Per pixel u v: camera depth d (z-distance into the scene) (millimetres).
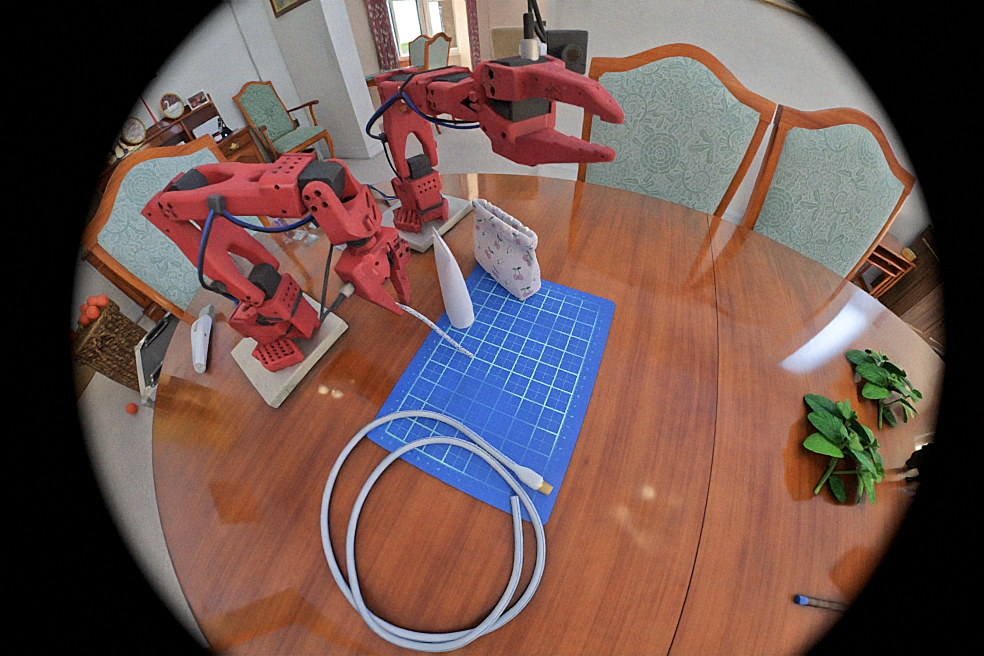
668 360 331
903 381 252
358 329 374
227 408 306
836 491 208
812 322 354
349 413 306
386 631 176
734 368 319
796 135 396
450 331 364
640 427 287
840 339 332
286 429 293
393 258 260
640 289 398
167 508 219
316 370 339
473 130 2792
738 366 320
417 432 291
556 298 389
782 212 497
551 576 213
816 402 272
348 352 353
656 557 214
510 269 356
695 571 201
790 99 926
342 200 211
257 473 261
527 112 152
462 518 245
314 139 2063
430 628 186
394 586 207
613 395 310
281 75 1831
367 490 253
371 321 381
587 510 245
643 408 299
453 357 342
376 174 2275
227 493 243
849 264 479
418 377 328
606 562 216
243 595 182
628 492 251
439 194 411
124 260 368
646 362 331
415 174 367
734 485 242
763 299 383
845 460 231
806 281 407
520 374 327
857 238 434
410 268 438
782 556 191
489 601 201
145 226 395
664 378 318
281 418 301
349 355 351
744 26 785
